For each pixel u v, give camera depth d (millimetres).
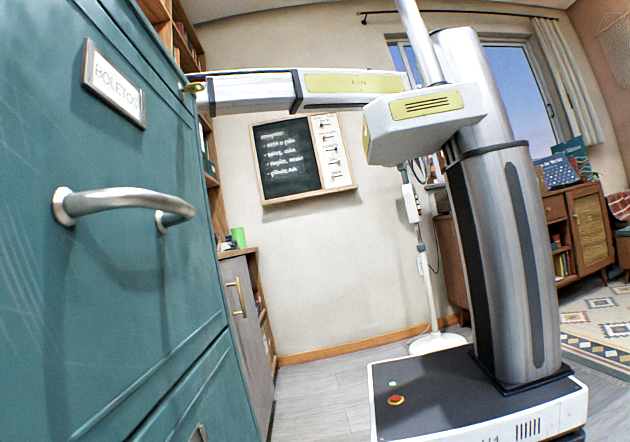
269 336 1732
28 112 107
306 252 1826
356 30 1981
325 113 1897
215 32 1937
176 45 1398
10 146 96
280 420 1139
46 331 101
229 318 402
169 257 255
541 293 627
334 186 1861
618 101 1904
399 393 790
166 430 169
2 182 90
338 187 1794
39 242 108
